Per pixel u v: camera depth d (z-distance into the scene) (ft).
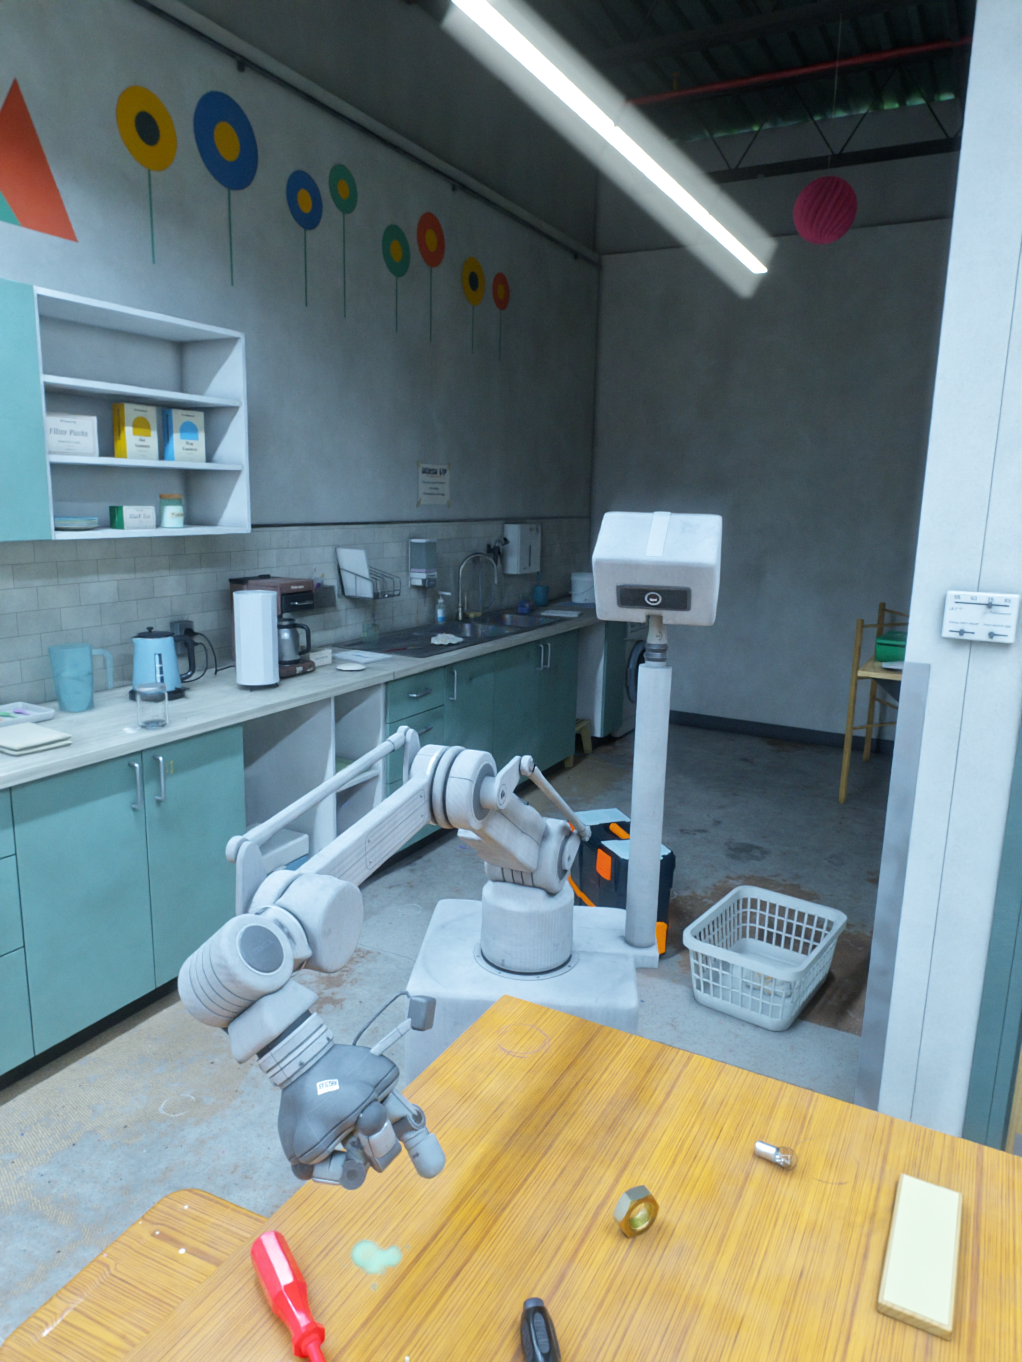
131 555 10.532
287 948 2.503
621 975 4.734
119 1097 7.996
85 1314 3.505
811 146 18.553
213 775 9.492
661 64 16.486
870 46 15.627
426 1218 2.924
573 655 17.248
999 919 6.129
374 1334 2.515
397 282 14.323
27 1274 6.178
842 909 12.054
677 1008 9.619
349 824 12.695
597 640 18.764
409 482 15.230
